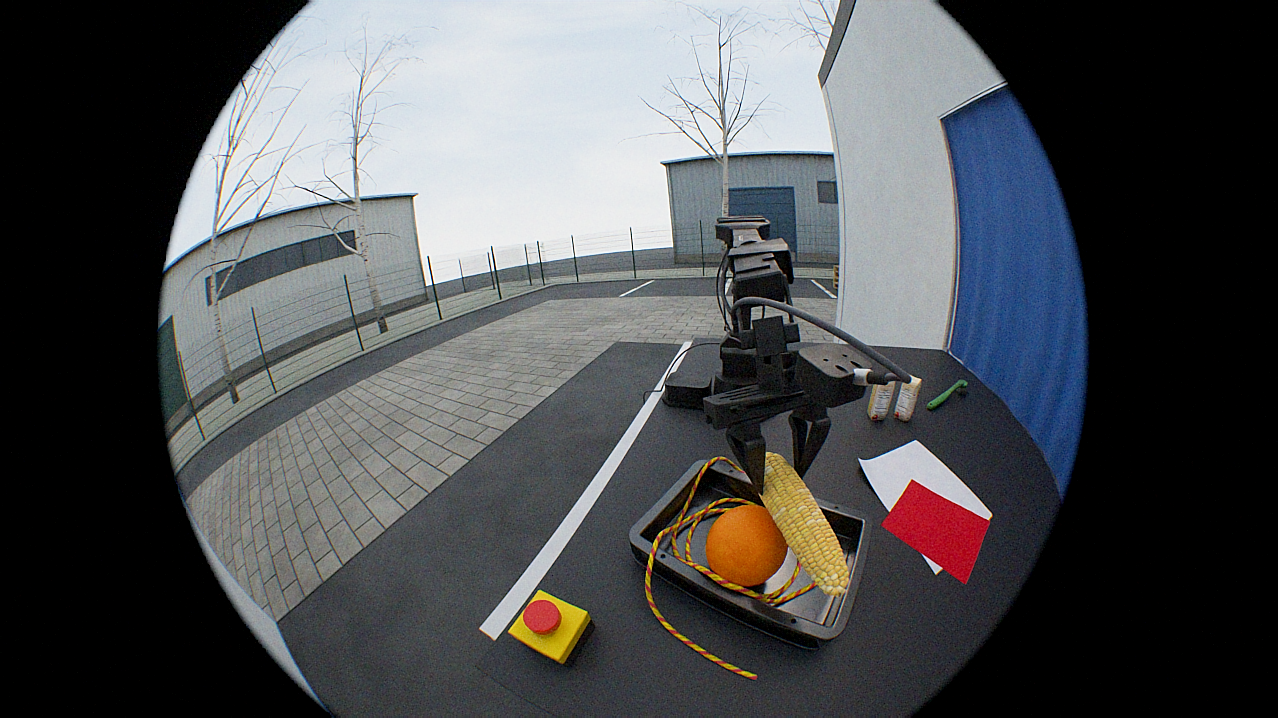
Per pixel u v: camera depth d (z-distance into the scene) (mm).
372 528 1208
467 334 5596
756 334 250
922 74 452
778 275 253
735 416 254
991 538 137
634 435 653
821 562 176
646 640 242
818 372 175
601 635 252
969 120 281
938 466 344
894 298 1443
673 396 748
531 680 188
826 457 479
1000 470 229
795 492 240
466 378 3386
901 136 929
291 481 1387
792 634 199
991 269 435
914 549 233
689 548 346
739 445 282
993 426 336
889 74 735
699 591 287
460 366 3823
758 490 271
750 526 264
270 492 1159
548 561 365
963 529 199
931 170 759
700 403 723
